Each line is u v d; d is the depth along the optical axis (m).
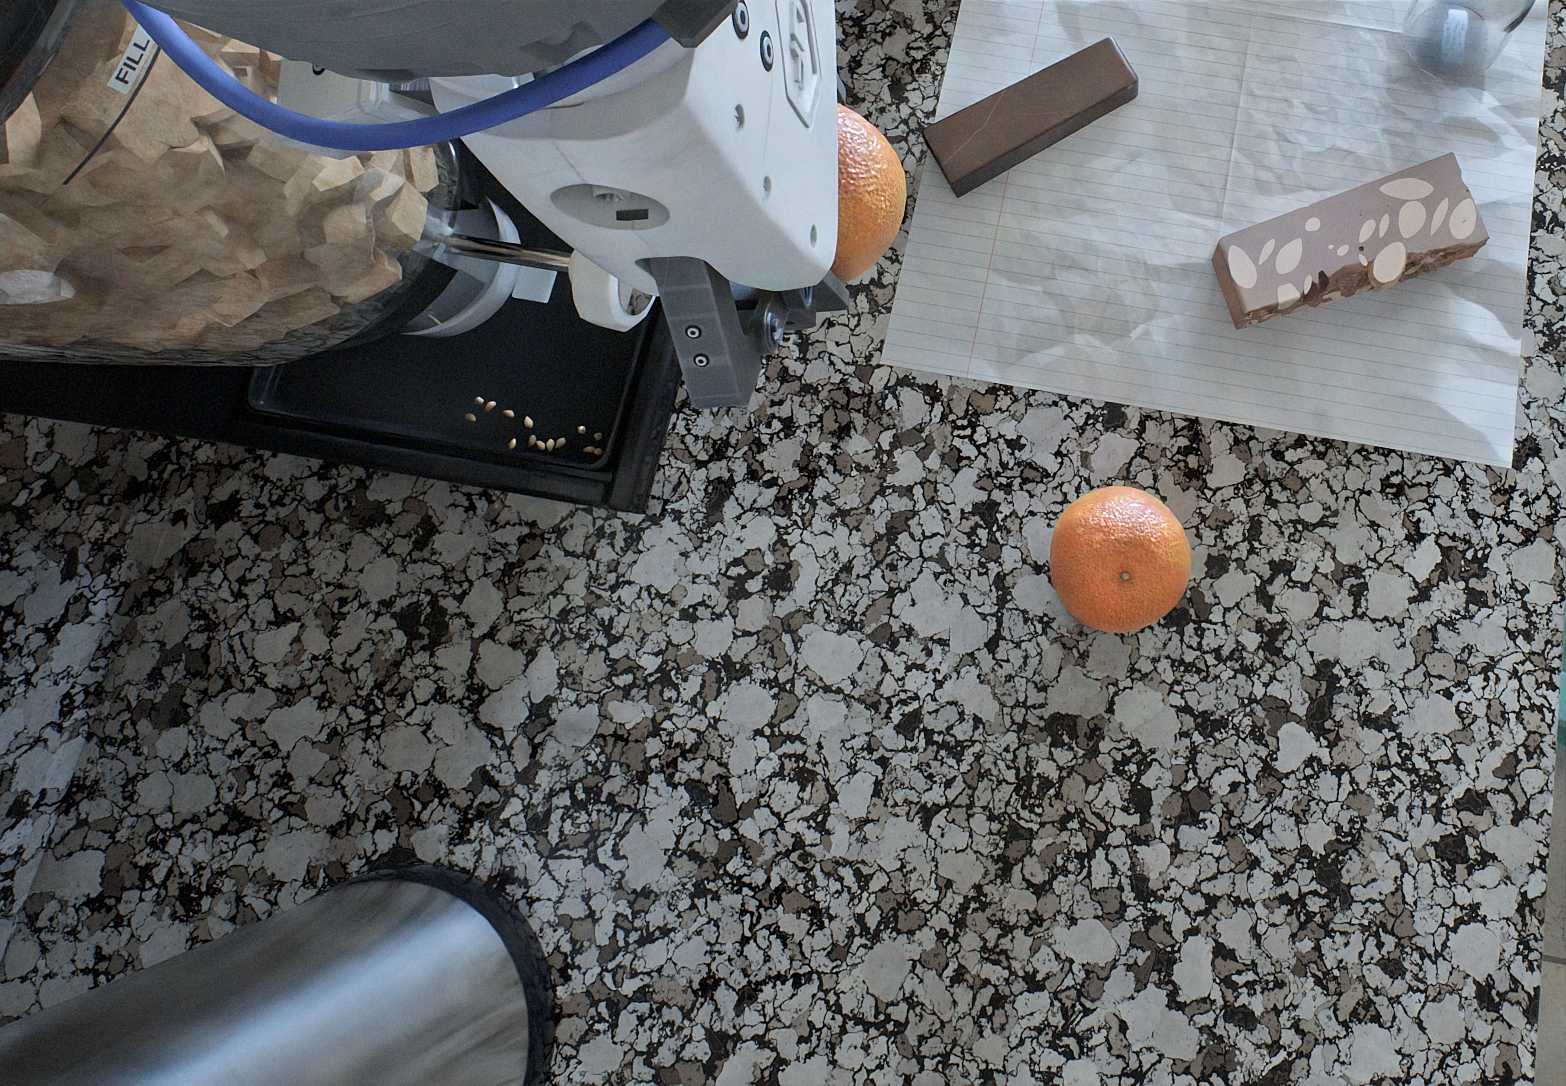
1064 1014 0.462
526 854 0.478
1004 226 0.547
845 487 0.516
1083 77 0.544
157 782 0.485
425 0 0.135
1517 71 0.567
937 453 0.520
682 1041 0.460
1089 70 0.545
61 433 0.455
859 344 0.533
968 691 0.494
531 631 0.500
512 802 0.483
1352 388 0.527
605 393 0.514
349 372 0.517
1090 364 0.530
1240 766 0.486
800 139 0.256
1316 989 0.465
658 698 0.493
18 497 0.442
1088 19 0.575
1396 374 0.528
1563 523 0.512
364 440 0.500
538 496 0.493
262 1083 0.328
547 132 0.193
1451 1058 0.458
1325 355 0.531
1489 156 0.556
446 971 0.417
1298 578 0.506
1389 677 0.495
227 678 0.496
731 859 0.477
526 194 0.213
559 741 0.489
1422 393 0.526
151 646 0.499
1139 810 0.482
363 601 0.504
